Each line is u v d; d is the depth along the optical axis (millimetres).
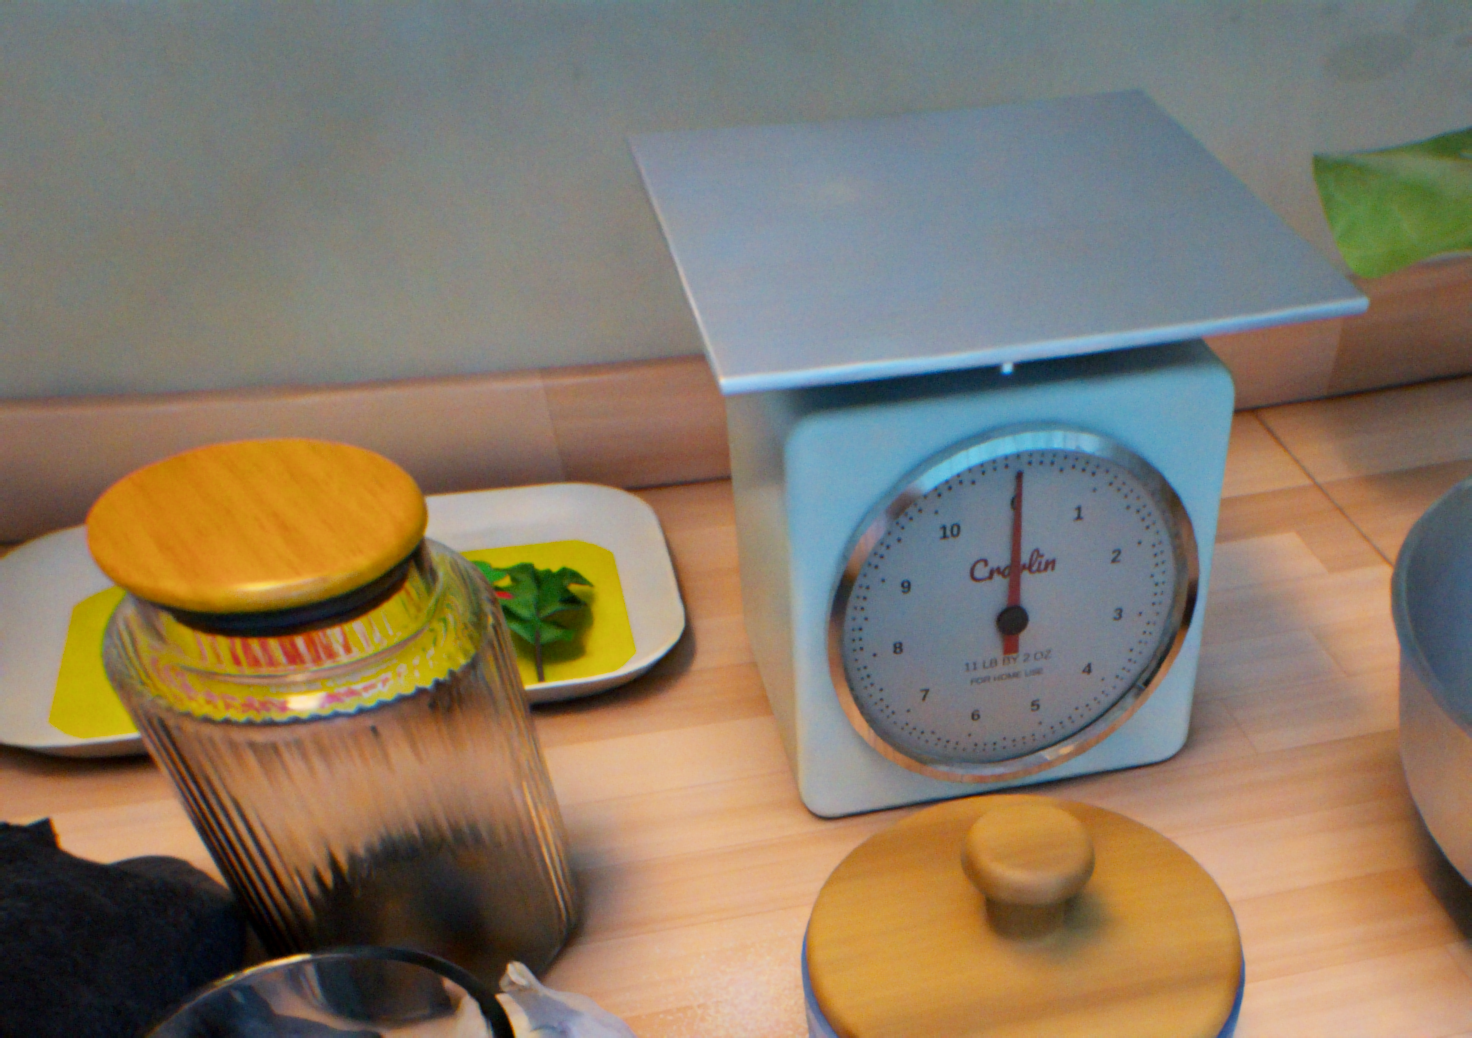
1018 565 483
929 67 644
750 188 477
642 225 658
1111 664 531
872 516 453
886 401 437
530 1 593
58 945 406
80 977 408
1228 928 394
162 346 648
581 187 642
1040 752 549
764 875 533
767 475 478
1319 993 493
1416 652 440
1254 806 562
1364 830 552
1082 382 448
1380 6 681
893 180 484
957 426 444
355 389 666
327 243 634
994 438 442
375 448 683
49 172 597
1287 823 555
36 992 399
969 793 563
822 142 506
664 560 649
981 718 533
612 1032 429
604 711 603
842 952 386
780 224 457
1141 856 413
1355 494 731
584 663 621
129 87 584
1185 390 456
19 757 575
